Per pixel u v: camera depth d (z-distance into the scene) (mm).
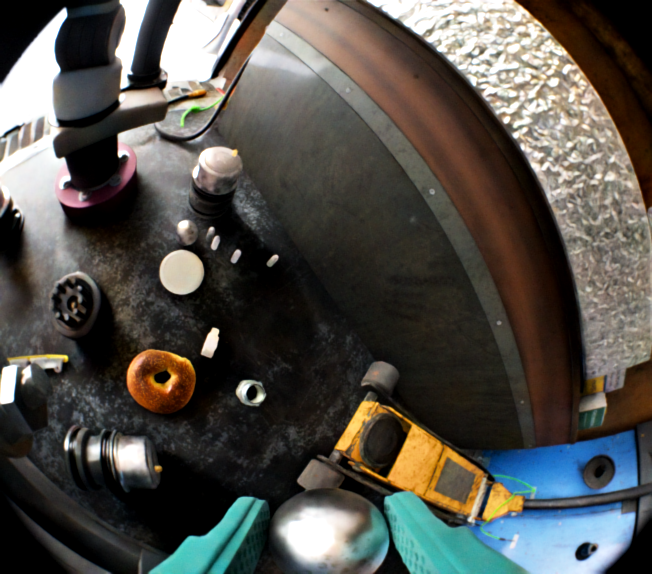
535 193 192
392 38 176
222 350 339
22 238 131
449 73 172
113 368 220
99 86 93
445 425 497
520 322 281
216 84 484
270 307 417
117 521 114
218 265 377
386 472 441
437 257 321
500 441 404
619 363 139
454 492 355
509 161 194
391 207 326
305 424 379
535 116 120
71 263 204
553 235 198
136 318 265
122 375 226
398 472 347
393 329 446
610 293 135
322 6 173
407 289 382
